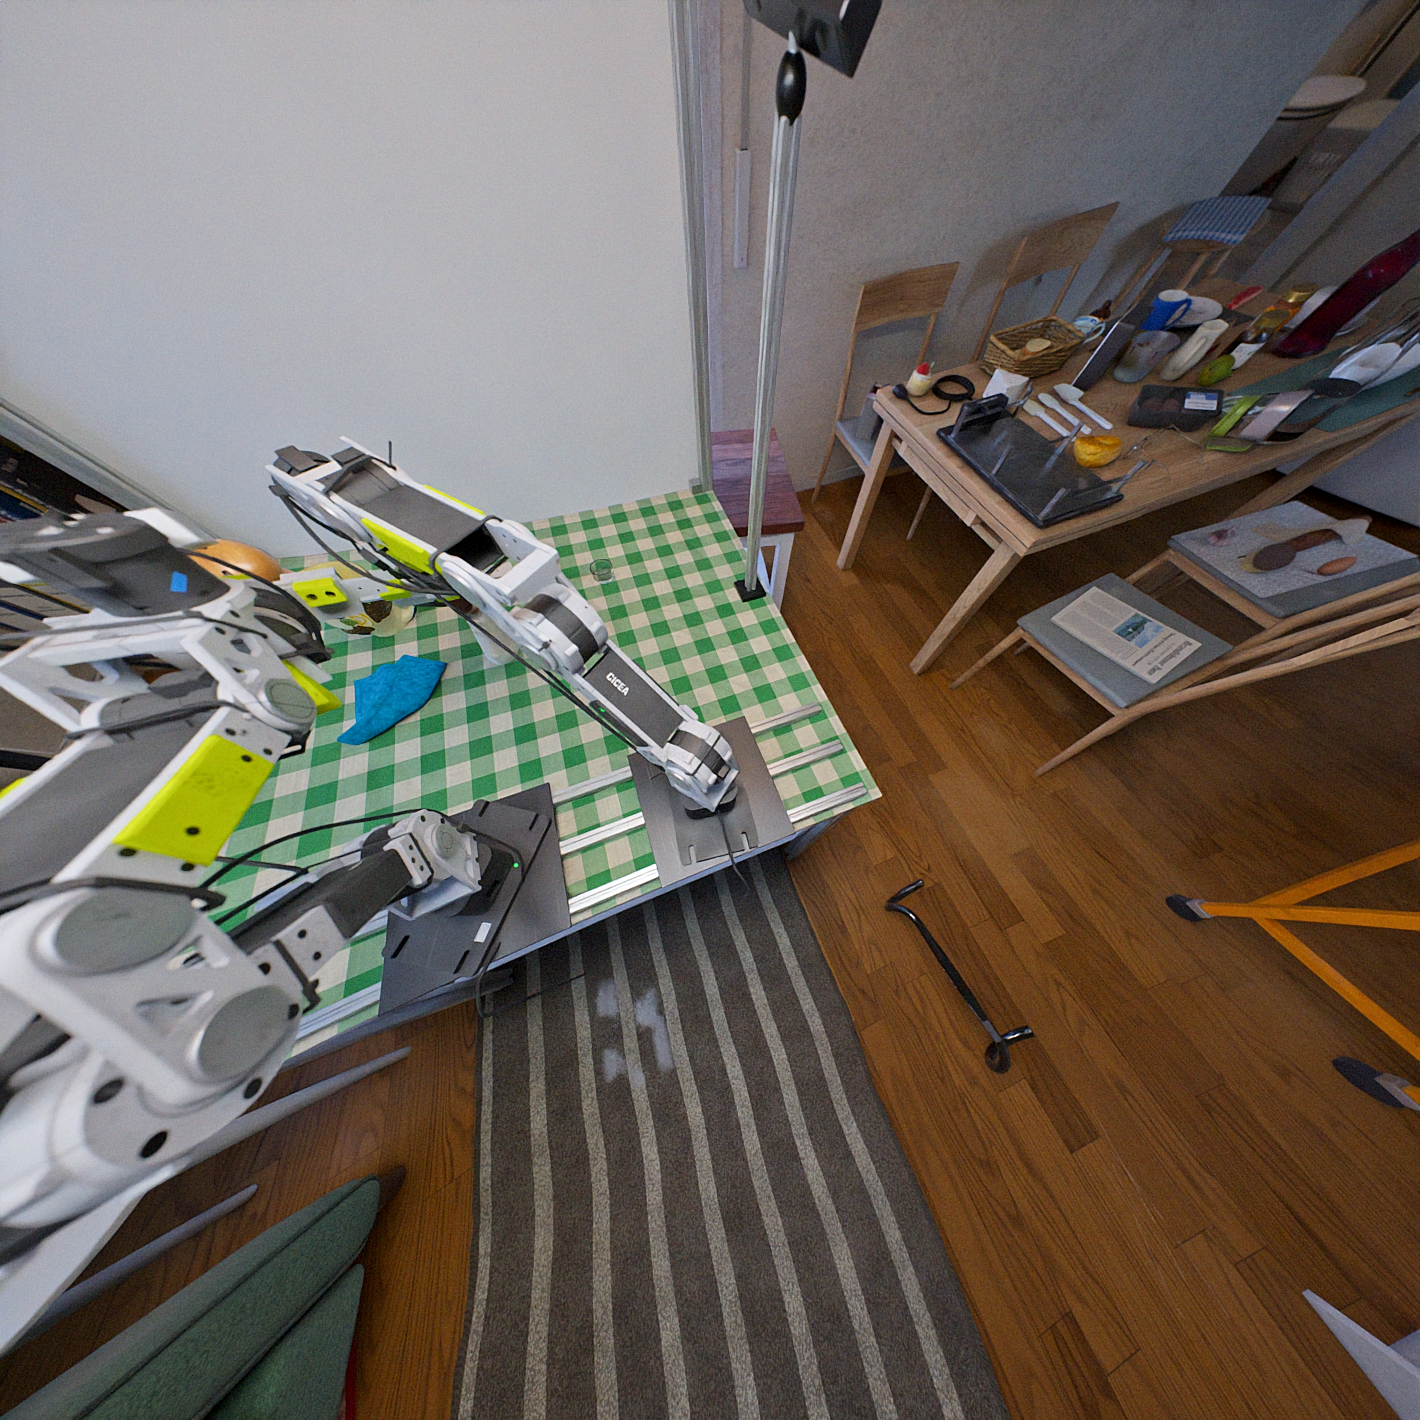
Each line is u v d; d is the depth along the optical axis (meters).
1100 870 1.443
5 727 1.455
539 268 0.695
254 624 0.369
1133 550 2.196
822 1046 1.184
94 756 0.301
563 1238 1.035
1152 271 2.284
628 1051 1.170
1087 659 1.296
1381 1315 1.090
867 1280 1.022
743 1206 1.055
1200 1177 1.138
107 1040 0.225
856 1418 0.961
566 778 0.693
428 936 0.552
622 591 0.901
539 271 0.697
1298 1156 1.173
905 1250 1.041
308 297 0.661
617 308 0.757
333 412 0.752
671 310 0.785
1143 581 2.023
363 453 0.419
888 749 1.635
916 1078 1.171
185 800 0.275
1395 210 2.489
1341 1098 1.229
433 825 0.471
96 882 0.230
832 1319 1.000
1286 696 1.789
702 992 1.232
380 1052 1.182
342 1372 0.887
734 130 1.342
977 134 1.590
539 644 0.406
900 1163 1.095
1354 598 1.300
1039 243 1.789
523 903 0.579
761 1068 1.158
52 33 0.537
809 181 1.475
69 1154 0.218
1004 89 1.549
